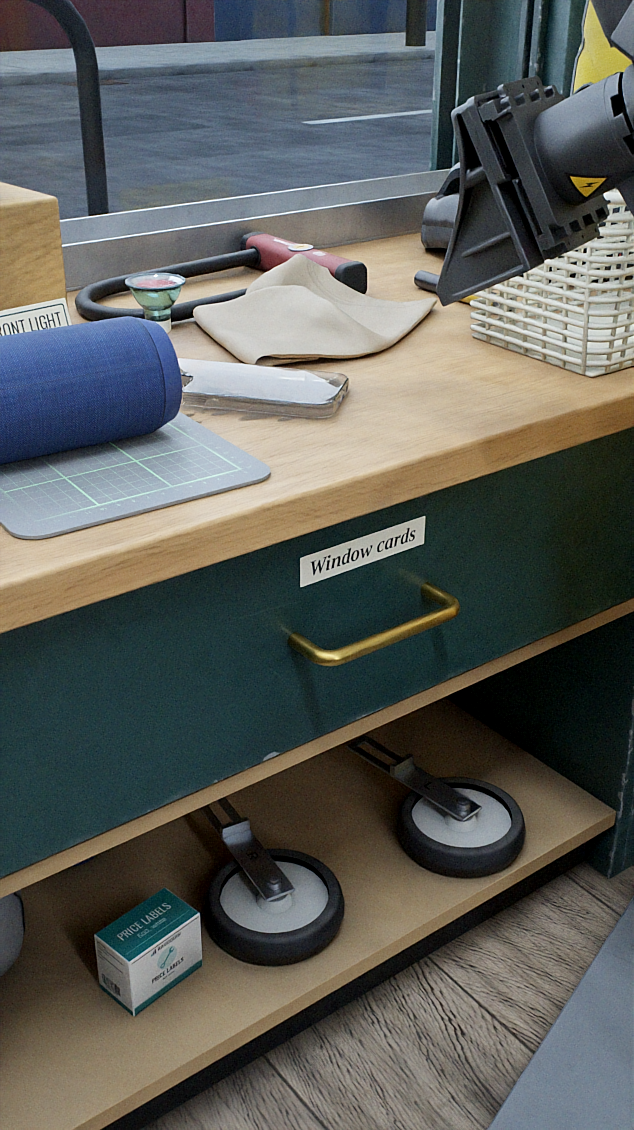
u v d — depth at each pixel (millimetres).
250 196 1376
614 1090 987
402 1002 1083
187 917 973
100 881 1095
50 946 1024
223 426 845
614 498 975
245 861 1063
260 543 737
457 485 851
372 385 925
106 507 716
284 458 793
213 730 795
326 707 856
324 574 802
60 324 947
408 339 1033
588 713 1181
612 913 1184
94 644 707
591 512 963
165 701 759
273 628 793
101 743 740
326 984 994
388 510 817
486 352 1001
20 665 681
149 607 722
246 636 781
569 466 922
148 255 1205
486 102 660
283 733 838
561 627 999
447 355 993
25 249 969
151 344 776
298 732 847
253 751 826
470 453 824
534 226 698
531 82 697
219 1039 938
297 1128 968
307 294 1057
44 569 652
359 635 848
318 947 1007
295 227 1302
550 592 970
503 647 959
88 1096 891
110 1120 889
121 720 742
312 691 840
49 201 968
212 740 798
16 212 952
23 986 985
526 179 671
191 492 736
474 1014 1072
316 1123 972
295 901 1044
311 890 1055
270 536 740
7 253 959
